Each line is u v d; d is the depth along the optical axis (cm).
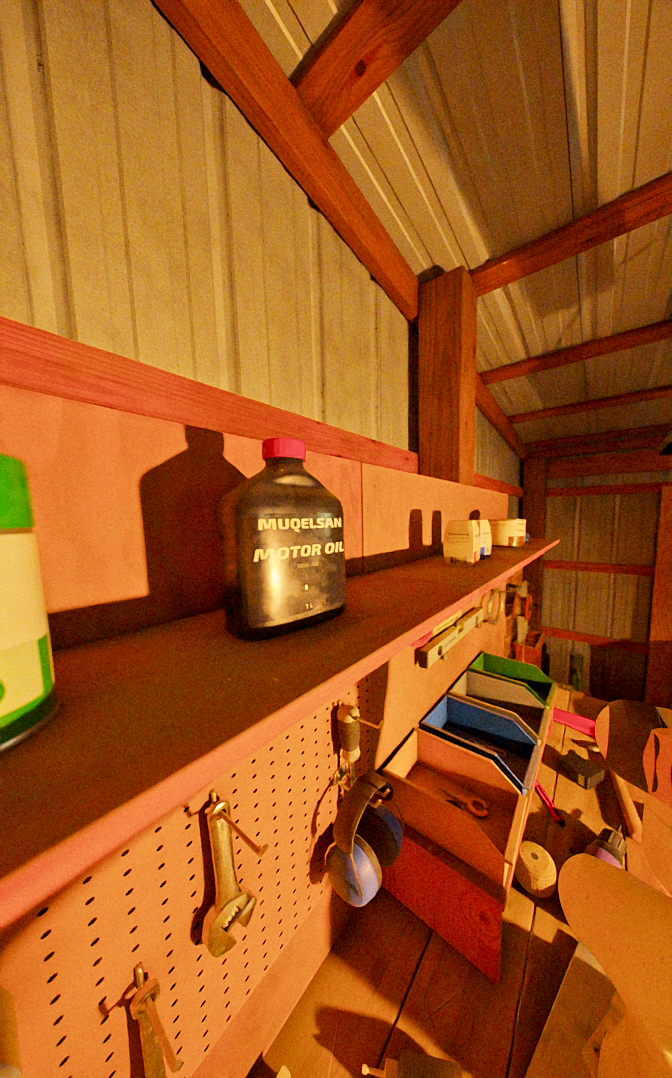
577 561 242.7
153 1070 27.5
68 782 12.0
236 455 35.5
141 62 42.7
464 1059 42.9
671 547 196.4
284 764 40.5
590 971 50.3
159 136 44.7
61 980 23.9
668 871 33.0
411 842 57.5
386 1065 41.0
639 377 148.4
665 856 33.4
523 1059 42.9
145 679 19.7
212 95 51.9
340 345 77.3
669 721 30.3
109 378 38.4
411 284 94.4
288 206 63.3
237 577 24.7
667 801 26.1
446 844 55.5
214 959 34.0
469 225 83.5
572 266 93.5
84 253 39.1
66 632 24.8
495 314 114.1
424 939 55.1
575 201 76.4
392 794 50.2
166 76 45.4
